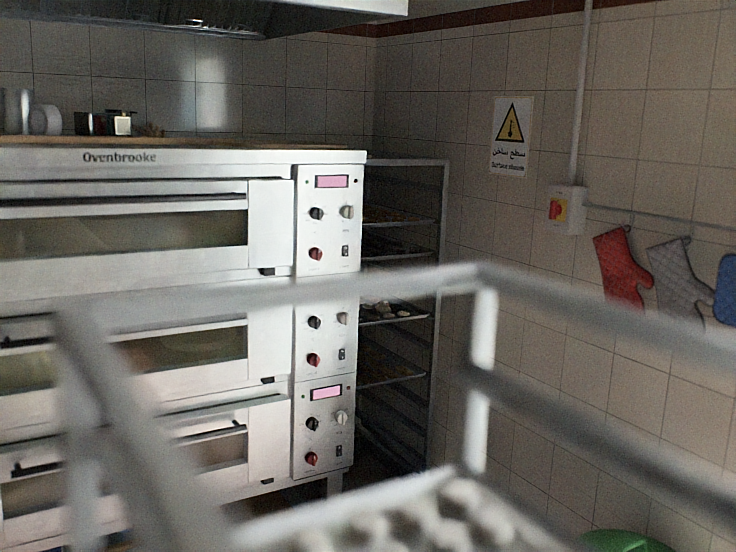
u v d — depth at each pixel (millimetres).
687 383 1957
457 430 834
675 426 2002
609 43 2088
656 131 1976
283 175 2161
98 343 478
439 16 2777
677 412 1992
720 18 1785
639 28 1994
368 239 2984
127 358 1982
